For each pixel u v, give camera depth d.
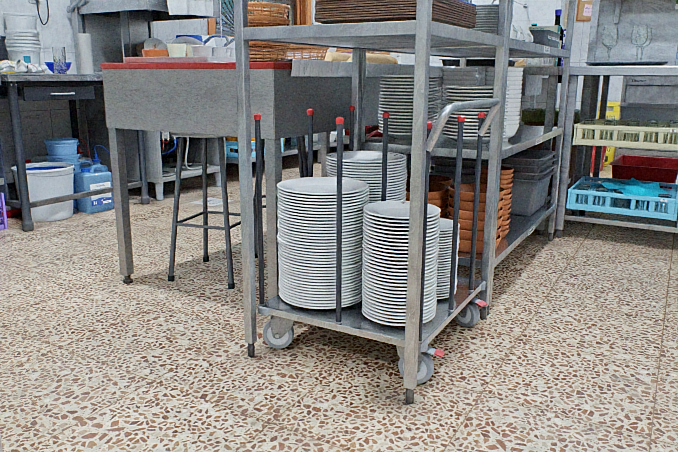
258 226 1.719
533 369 1.711
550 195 3.214
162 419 1.451
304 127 2.011
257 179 1.687
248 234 1.679
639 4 3.205
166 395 1.560
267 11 2.094
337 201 1.569
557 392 1.587
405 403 1.529
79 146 4.107
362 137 2.202
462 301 1.819
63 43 4.025
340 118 1.516
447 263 1.805
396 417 1.466
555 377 1.666
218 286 2.366
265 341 1.819
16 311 2.104
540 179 2.676
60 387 1.596
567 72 2.844
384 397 1.557
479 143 1.791
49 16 3.916
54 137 4.052
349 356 1.783
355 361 1.752
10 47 3.617
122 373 1.673
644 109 3.366
